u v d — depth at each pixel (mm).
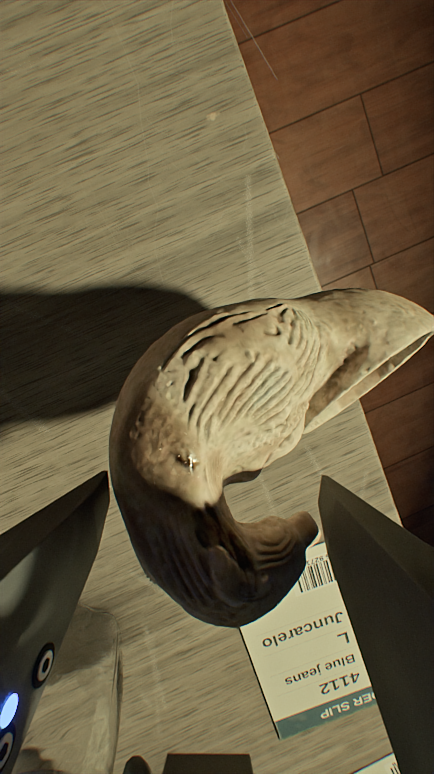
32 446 236
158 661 282
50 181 205
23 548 82
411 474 1296
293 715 306
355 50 993
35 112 197
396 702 82
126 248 217
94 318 223
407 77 1022
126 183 210
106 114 201
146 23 194
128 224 214
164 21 195
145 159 208
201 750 305
